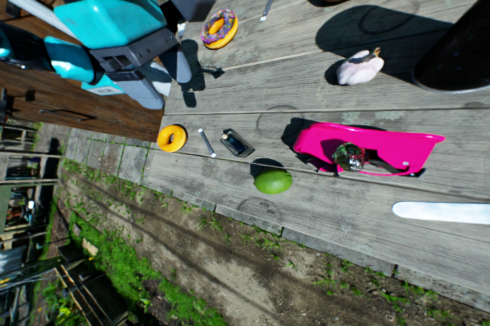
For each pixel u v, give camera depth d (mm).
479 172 177
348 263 836
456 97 190
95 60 540
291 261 978
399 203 205
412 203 200
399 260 202
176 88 444
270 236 1052
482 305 624
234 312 1136
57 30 1009
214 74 379
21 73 836
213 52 386
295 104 281
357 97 237
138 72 157
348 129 189
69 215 2793
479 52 138
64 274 2327
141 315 1642
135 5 137
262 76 317
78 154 2808
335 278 868
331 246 880
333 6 263
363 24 241
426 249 192
